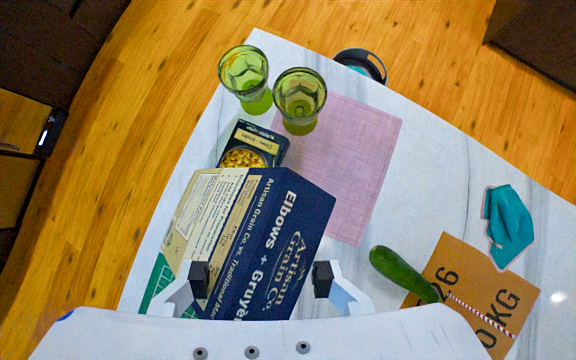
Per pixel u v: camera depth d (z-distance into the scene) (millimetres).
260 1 1702
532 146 1540
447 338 98
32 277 1660
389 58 1630
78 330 90
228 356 92
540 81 1566
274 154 482
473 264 499
